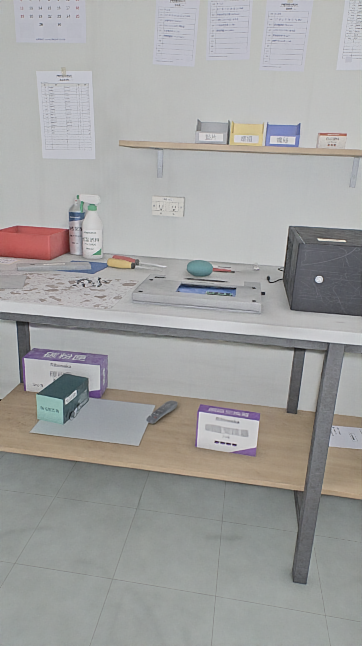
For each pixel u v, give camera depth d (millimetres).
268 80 1648
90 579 1391
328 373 1197
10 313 1292
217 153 1745
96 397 1974
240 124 1664
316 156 1699
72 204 1885
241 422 1600
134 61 1694
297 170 1722
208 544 1536
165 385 2071
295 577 1406
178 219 1840
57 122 1797
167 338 2001
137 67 1698
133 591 1359
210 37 1635
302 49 1605
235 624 1279
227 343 1967
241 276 1629
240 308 1223
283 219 1782
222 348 1977
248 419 1591
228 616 1300
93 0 1656
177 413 1885
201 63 1664
